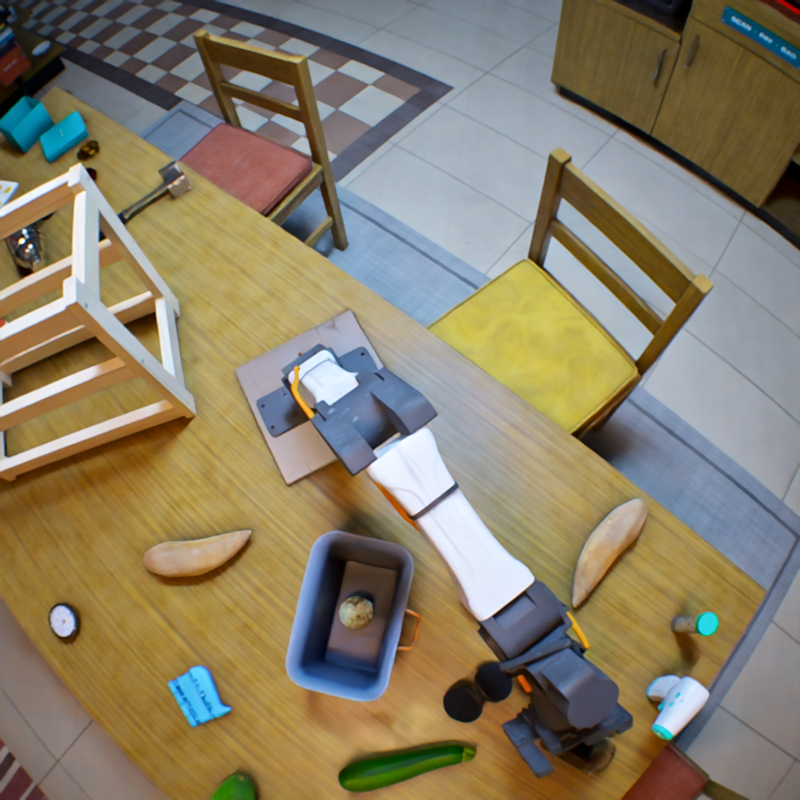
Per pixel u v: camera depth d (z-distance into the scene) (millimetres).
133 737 768
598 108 2124
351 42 2393
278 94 2279
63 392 741
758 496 1582
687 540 842
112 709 785
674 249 1904
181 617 842
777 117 1465
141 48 2557
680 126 1825
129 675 807
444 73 2271
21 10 2137
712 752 1321
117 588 860
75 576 868
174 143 2212
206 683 784
